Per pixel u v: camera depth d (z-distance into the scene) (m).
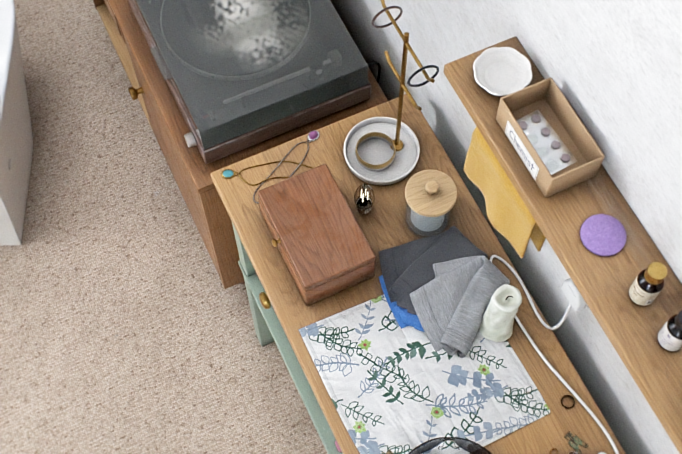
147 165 2.722
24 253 2.612
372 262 1.679
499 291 1.601
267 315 2.090
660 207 1.282
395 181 1.800
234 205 1.793
